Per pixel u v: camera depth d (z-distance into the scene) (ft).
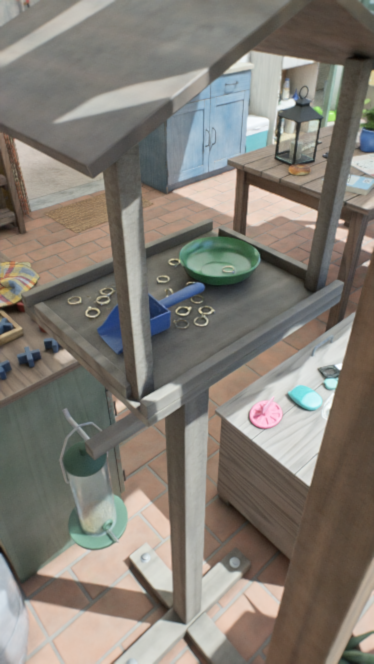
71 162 1.079
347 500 1.450
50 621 4.648
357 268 9.816
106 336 2.131
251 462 4.736
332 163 2.042
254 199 12.536
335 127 1.966
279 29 1.805
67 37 1.491
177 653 4.443
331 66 14.719
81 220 11.507
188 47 1.221
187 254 2.592
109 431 2.469
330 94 15.092
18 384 3.704
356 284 9.336
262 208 12.122
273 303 2.348
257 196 12.687
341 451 1.377
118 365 1.990
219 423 6.563
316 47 1.899
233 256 2.641
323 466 1.468
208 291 2.429
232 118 13.057
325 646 1.947
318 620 1.901
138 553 5.018
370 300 1.086
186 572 3.868
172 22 1.337
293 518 4.583
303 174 7.221
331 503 1.516
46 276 9.517
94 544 2.929
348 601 1.681
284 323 2.146
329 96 15.128
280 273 2.568
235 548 5.064
